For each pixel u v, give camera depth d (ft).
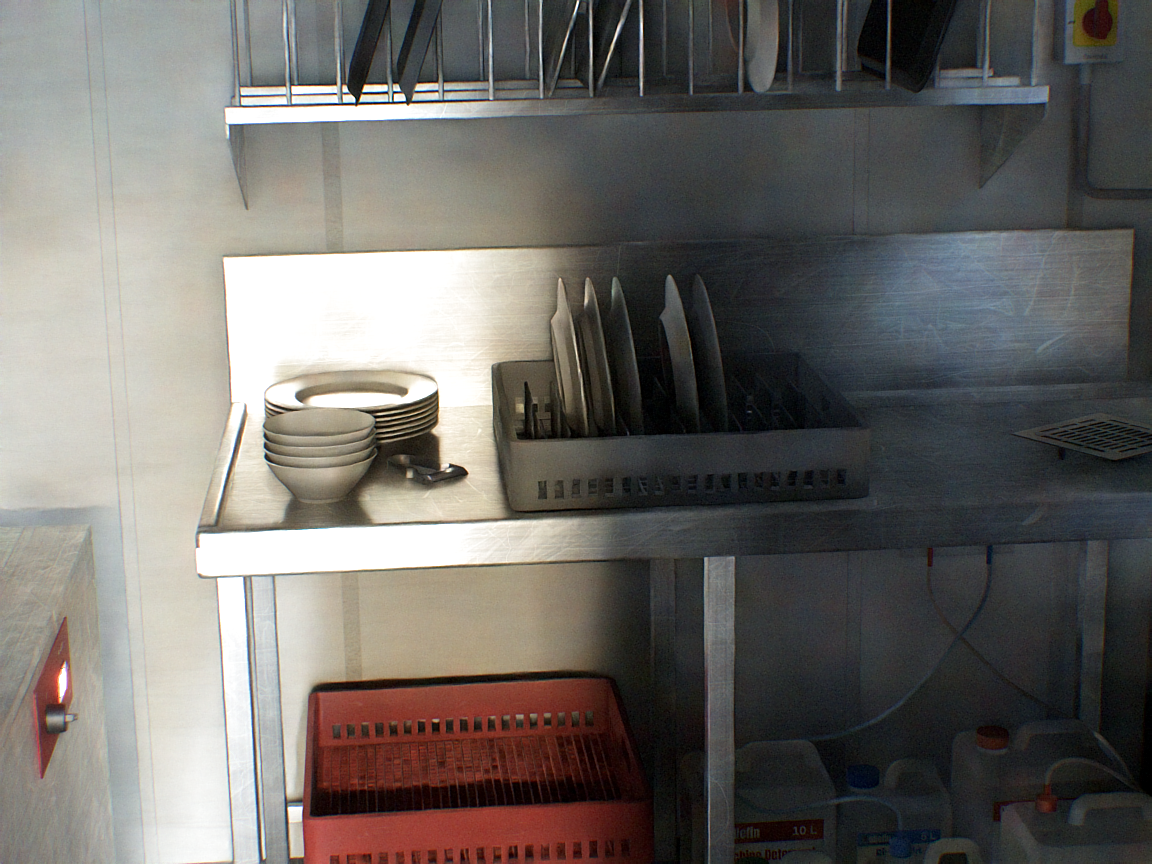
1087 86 11.513
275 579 11.932
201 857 12.297
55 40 11.124
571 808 10.110
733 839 10.004
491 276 11.533
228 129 10.176
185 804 12.210
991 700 12.477
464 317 11.575
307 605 11.984
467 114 10.247
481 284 11.539
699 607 12.184
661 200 11.597
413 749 11.552
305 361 11.560
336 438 9.732
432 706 11.625
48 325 11.480
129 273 11.450
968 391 11.543
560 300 10.274
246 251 11.474
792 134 11.570
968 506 9.558
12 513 11.714
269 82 11.268
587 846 10.166
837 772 12.505
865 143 11.616
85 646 9.587
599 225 11.602
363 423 10.081
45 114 11.211
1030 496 9.596
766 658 12.294
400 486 10.182
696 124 11.513
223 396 11.655
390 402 10.840
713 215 11.641
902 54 10.386
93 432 11.643
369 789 11.090
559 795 10.936
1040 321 11.855
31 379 11.543
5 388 11.543
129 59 11.179
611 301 10.494
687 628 12.209
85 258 11.410
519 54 11.343
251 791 9.742
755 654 12.283
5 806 7.551
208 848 12.288
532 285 11.564
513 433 9.798
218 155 11.338
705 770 9.993
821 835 11.167
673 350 10.214
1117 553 12.320
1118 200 11.813
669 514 9.454
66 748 8.946
